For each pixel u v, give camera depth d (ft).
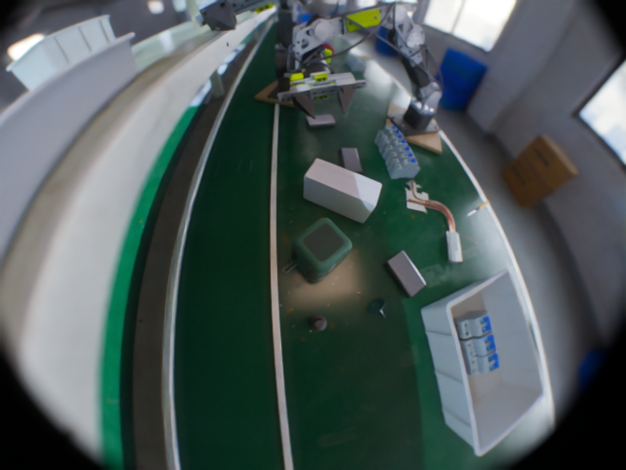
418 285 1.014
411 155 1.465
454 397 0.505
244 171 1.612
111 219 0.216
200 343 0.829
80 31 0.414
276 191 1.499
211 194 1.463
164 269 1.041
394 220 1.370
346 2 19.379
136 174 0.285
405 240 1.273
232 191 1.487
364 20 0.979
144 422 0.417
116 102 0.327
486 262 1.125
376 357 0.822
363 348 0.861
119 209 0.237
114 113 0.290
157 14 25.257
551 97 3.159
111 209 0.218
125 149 0.253
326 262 0.812
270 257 1.178
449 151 1.902
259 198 1.457
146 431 0.383
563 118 2.904
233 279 1.092
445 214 1.385
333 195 1.242
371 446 0.475
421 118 1.800
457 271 1.109
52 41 0.292
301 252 0.850
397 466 0.363
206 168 1.627
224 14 0.530
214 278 1.083
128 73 0.373
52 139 0.178
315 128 1.984
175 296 0.965
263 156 1.721
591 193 2.205
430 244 1.248
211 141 1.811
